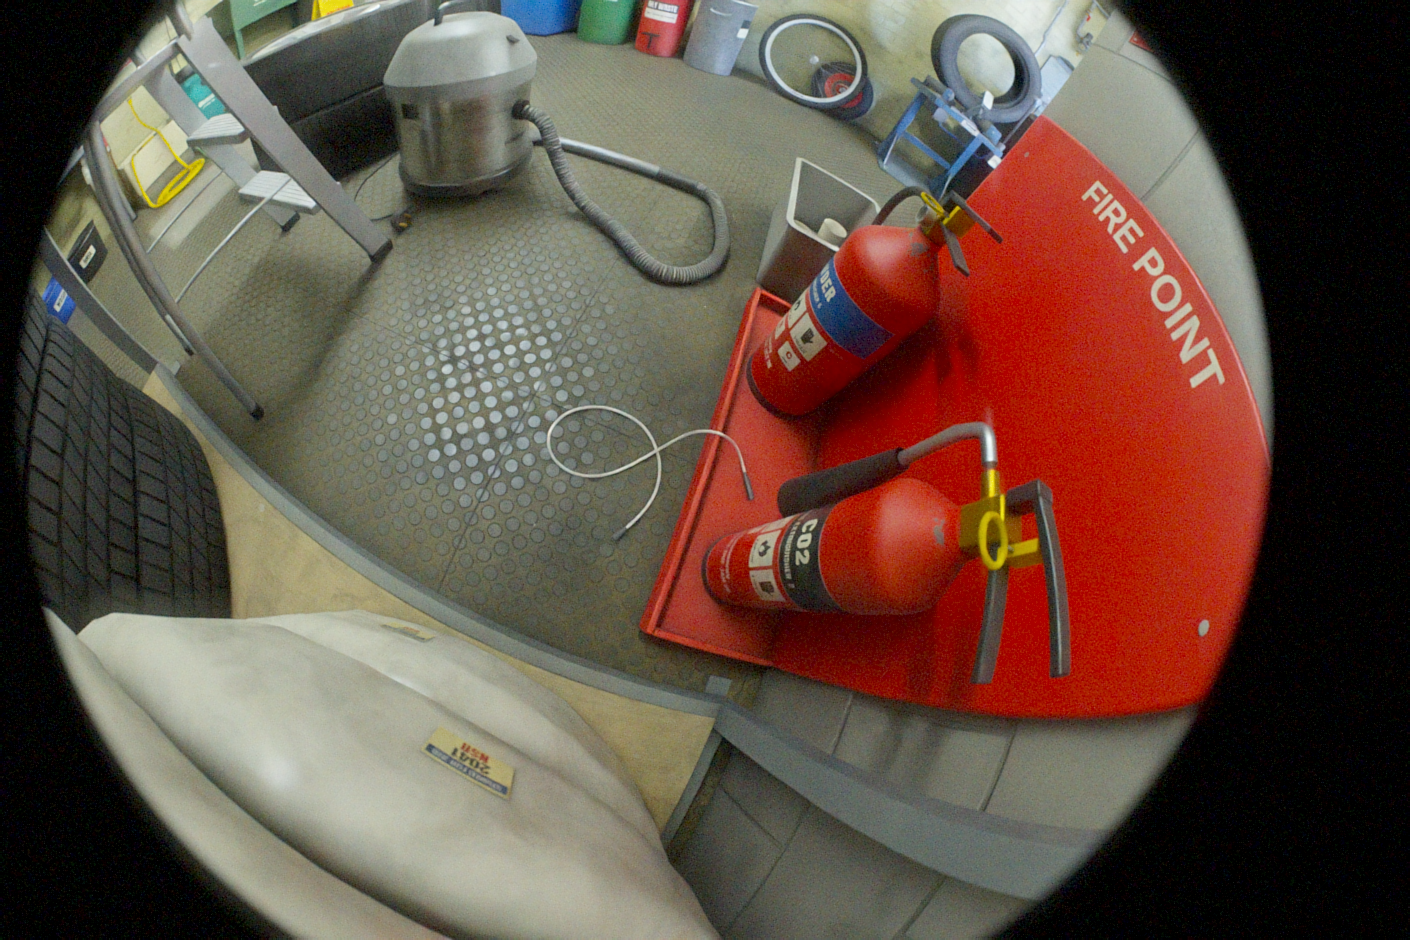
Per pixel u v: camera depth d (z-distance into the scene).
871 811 0.149
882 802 0.148
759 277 0.854
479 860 0.076
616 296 0.765
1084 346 0.191
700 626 0.529
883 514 0.246
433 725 0.162
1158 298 0.097
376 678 0.180
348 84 0.542
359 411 0.566
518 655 0.423
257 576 0.353
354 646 0.243
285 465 0.494
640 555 0.584
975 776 0.136
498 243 0.763
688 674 0.522
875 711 0.295
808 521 0.344
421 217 0.756
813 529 0.323
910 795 0.144
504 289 0.719
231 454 0.402
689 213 0.927
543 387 0.657
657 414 0.682
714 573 0.514
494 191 0.829
